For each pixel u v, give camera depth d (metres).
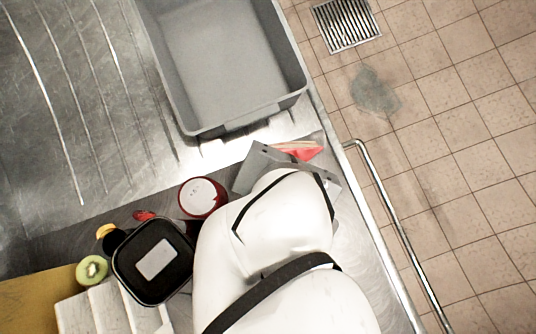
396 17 1.720
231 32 0.738
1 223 0.643
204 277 0.241
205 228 0.277
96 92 0.726
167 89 0.594
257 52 0.730
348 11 1.726
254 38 0.735
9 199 0.679
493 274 1.513
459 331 1.477
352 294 0.204
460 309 1.491
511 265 1.519
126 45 0.742
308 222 0.244
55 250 0.670
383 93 1.656
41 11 0.755
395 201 1.569
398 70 1.675
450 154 1.603
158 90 0.725
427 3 1.729
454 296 1.499
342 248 0.662
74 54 0.740
